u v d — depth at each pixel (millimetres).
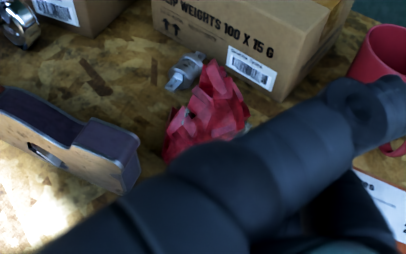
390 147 316
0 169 300
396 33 311
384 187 307
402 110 72
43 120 263
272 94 360
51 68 381
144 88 368
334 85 67
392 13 565
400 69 336
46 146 271
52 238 266
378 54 338
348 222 56
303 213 72
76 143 244
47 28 425
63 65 384
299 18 294
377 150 333
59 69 380
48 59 390
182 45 412
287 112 62
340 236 53
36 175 299
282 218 54
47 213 278
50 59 390
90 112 345
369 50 281
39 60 388
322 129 60
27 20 357
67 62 387
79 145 243
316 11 303
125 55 397
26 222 272
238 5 310
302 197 56
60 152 268
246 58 350
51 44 406
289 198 54
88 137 248
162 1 379
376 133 64
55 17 410
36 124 259
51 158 302
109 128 254
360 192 68
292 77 332
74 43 408
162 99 359
